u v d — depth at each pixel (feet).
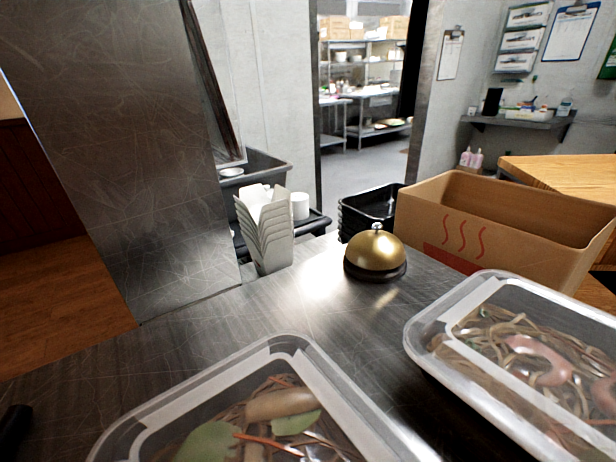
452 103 7.625
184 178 0.945
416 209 1.727
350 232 2.377
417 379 0.840
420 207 1.699
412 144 7.923
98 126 0.770
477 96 8.061
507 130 7.865
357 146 17.587
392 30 17.087
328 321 1.049
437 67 6.788
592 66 6.146
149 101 0.806
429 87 6.985
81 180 0.801
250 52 4.539
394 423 0.741
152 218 0.945
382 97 15.653
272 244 2.032
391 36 17.227
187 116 0.872
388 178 12.415
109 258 0.928
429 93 7.036
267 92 4.946
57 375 0.915
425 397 0.794
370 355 0.918
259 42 4.546
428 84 6.981
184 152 0.911
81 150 0.773
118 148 0.814
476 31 6.958
